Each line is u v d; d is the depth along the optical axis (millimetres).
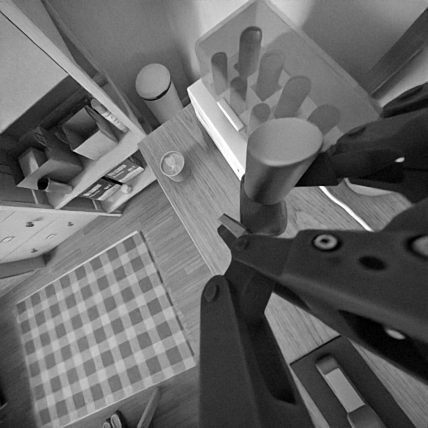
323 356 187
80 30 581
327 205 210
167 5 614
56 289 1156
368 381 176
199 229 241
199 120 266
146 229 1081
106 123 676
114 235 1125
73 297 1119
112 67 726
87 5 543
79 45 583
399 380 173
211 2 390
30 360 1121
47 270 1202
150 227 1077
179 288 983
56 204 703
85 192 846
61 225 972
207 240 236
